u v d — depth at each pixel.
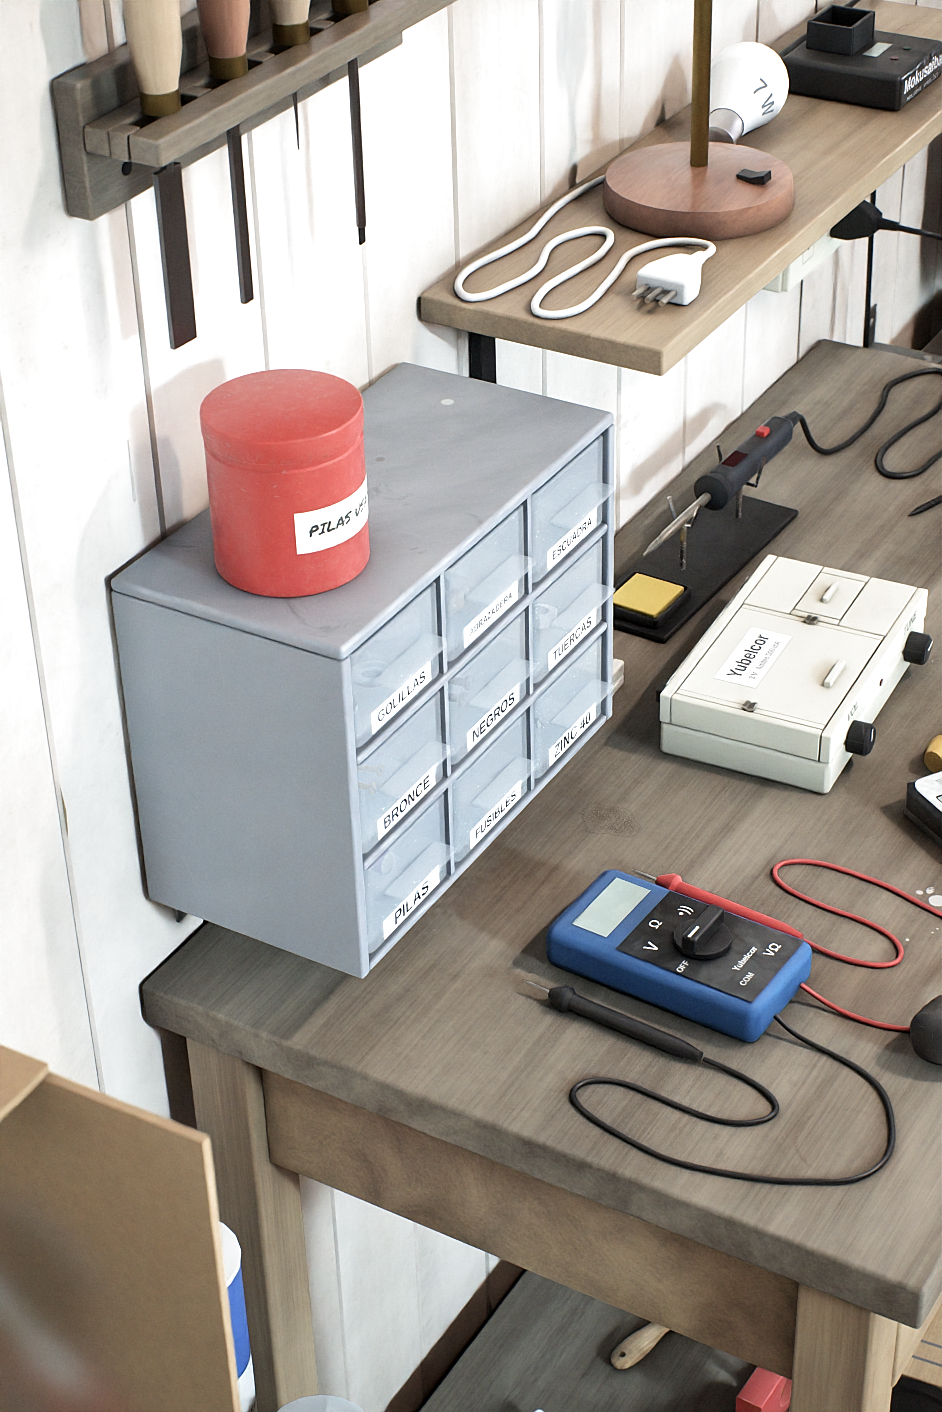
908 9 1.964
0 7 1.134
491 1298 2.113
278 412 1.277
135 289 1.287
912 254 2.330
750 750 1.616
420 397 1.492
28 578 1.272
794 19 1.937
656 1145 1.346
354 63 1.328
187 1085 1.557
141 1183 0.891
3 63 1.146
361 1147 1.476
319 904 1.369
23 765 1.311
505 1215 1.437
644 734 1.672
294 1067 1.431
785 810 1.597
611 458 1.484
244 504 1.276
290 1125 1.502
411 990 1.459
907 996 1.442
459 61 1.506
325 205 1.421
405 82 1.460
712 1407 1.950
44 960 1.379
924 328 2.421
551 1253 1.433
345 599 1.301
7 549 1.249
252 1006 1.450
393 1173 1.473
